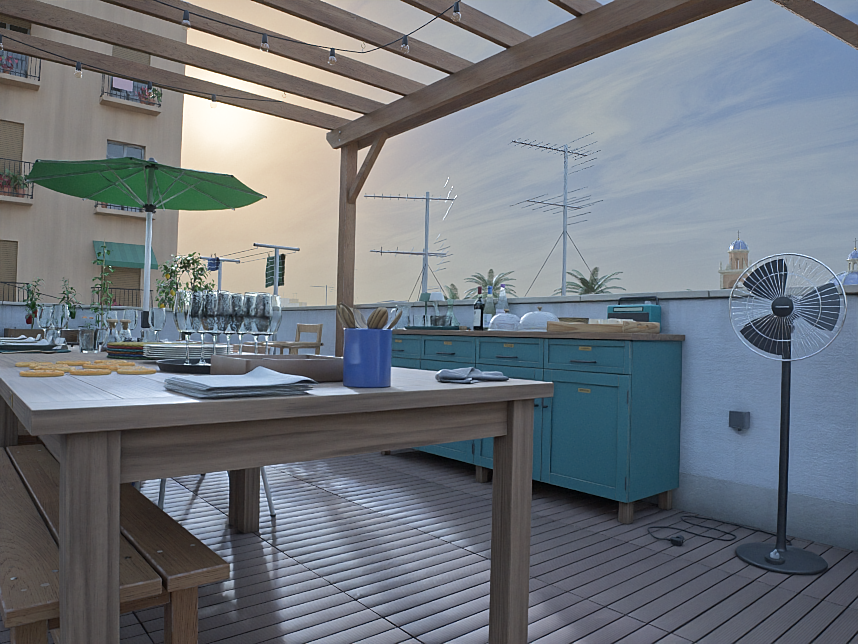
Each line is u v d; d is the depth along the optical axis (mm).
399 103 4519
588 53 3396
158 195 5899
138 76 4231
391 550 2369
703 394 2933
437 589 2011
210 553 1085
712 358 2904
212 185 5528
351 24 3531
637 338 2727
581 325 2924
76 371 1307
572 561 2286
